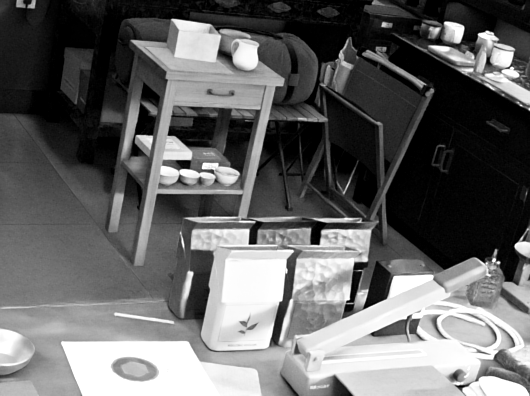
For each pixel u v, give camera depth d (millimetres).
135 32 4452
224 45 4099
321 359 1777
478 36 5057
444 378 1840
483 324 2178
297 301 1901
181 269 1938
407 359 1882
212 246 1927
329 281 1919
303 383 1777
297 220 2044
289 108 4780
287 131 5348
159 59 3893
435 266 4654
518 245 2288
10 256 3954
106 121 4939
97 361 1770
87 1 4825
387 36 5279
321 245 2025
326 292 1921
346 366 1817
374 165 4639
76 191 4605
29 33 5173
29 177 4639
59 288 3812
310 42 5699
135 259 4075
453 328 2145
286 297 1912
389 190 4917
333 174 5401
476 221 4411
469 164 4448
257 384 1806
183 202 4731
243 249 1877
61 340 1810
